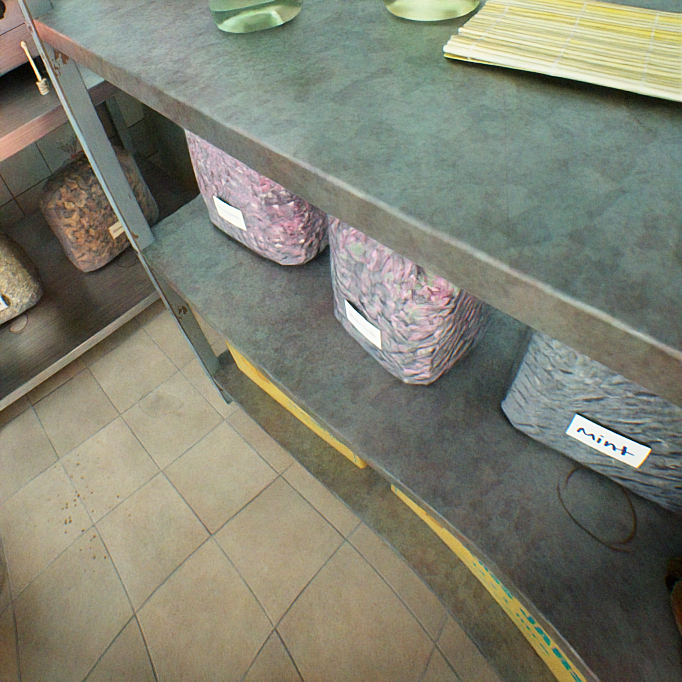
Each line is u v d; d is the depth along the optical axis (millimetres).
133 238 801
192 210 877
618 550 355
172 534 878
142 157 1684
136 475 1003
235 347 647
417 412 501
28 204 1568
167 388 1200
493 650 573
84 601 800
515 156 227
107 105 1592
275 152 275
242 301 691
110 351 1326
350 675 668
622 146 213
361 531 824
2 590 837
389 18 378
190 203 894
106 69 441
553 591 343
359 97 298
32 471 1032
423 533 689
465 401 496
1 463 1056
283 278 712
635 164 201
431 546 671
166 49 415
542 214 194
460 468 435
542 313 173
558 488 395
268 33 399
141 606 779
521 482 408
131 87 410
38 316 1175
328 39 369
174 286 746
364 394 536
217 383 1045
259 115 304
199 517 902
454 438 464
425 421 490
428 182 227
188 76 366
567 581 346
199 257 778
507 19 325
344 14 400
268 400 974
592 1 317
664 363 136
